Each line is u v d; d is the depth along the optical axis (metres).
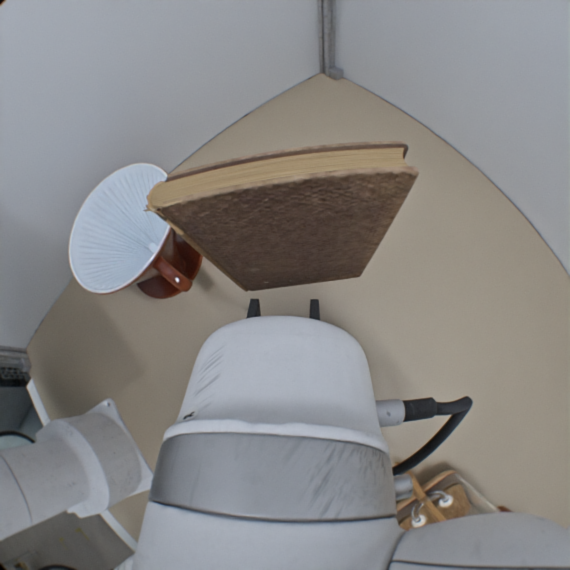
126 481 0.214
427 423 0.242
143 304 0.303
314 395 0.076
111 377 0.284
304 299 0.287
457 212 0.294
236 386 0.079
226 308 0.292
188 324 0.292
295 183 0.111
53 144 0.178
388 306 0.277
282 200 0.123
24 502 0.087
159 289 0.299
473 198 0.297
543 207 0.243
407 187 0.119
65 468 0.156
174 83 0.237
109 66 0.162
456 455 0.227
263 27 0.238
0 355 0.240
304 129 0.342
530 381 0.234
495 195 0.295
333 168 0.111
